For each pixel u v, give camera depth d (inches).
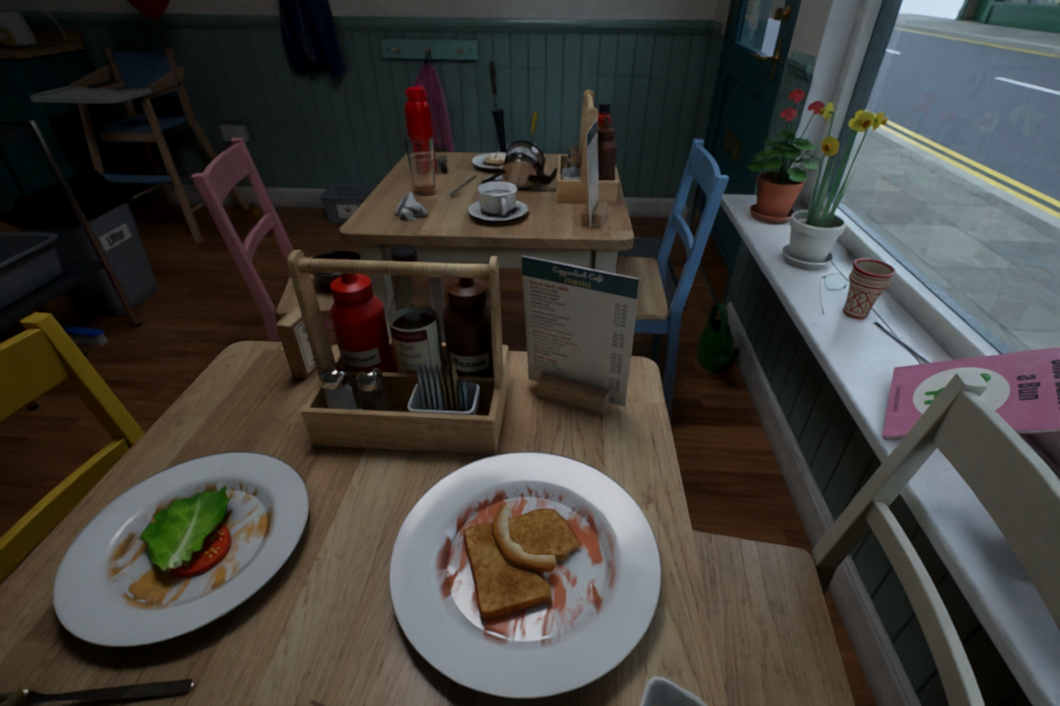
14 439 68.13
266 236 120.28
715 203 52.16
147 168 132.22
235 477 24.57
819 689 28.63
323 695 17.76
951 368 36.18
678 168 124.19
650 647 19.06
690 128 118.99
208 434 27.68
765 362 72.20
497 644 18.56
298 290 24.67
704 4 105.57
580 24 108.20
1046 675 22.86
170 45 115.86
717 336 77.77
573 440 27.45
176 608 19.51
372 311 26.92
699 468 64.66
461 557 21.65
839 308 47.64
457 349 27.14
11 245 78.48
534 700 17.66
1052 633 24.30
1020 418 30.14
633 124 119.23
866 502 30.88
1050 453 33.13
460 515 23.03
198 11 111.78
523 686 17.19
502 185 52.56
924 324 45.02
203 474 24.61
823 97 63.02
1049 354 32.99
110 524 22.35
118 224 89.52
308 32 107.41
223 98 121.50
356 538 22.65
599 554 21.80
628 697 17.75
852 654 47.16
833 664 29.66
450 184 60.34
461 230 49.65
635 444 27.24
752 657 29.93
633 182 126.72
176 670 18.39
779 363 67.56
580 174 57.97
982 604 25.56
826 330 44.70
